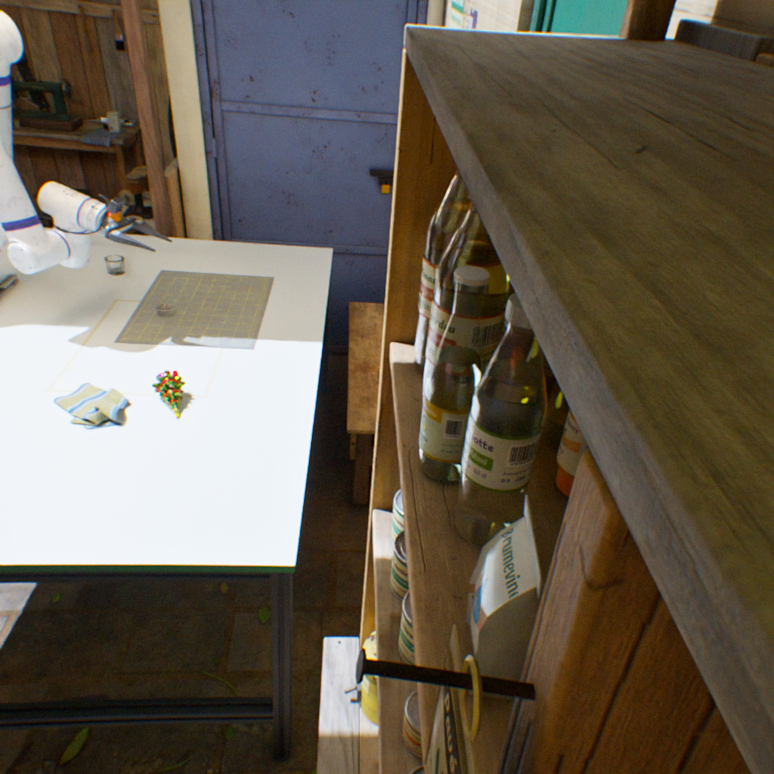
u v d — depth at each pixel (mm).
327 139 3185
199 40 2928
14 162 4964
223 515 1605
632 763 192
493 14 1891
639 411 134
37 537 1519
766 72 562
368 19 2933
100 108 4782
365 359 2929
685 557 113
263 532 1567
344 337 3766
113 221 2153
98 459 1747
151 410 1938
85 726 1792
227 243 3038
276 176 3269
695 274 195
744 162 310
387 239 3462
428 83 504
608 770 193
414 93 766
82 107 4778
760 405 138
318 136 3177
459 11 2471
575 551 162
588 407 156
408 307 910
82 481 1675
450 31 717
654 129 362
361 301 3648
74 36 4553
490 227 269
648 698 176
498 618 447
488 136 329
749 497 114
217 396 2019
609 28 1203
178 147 3126
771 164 308
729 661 101
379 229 3431
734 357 154
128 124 4715
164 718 1802
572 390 167
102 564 1467
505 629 449
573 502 164
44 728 1787
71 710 1792
